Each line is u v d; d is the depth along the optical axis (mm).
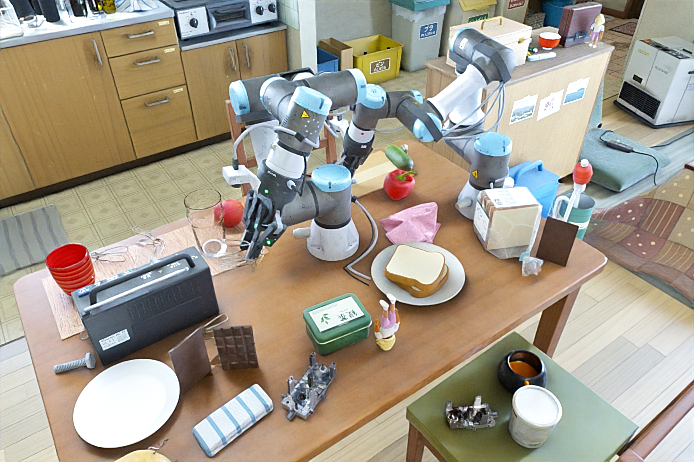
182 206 2639
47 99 2440
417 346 1051
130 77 2603
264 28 2885
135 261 1255
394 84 3812
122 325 987
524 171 2197
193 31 2693
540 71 2113
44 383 989
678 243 2256
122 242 1316
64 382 991
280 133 846
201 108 2904
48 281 1203
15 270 2264
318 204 1154
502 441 1178
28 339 1073
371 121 1258
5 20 2362
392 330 1011
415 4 3644
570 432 1193
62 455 877
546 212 2335
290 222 1146
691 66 3032
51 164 2599
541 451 1158
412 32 3794
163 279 994
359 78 936
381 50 3987
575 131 2524
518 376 1240
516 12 4135
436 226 1352
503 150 1273
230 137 3185
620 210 2376
